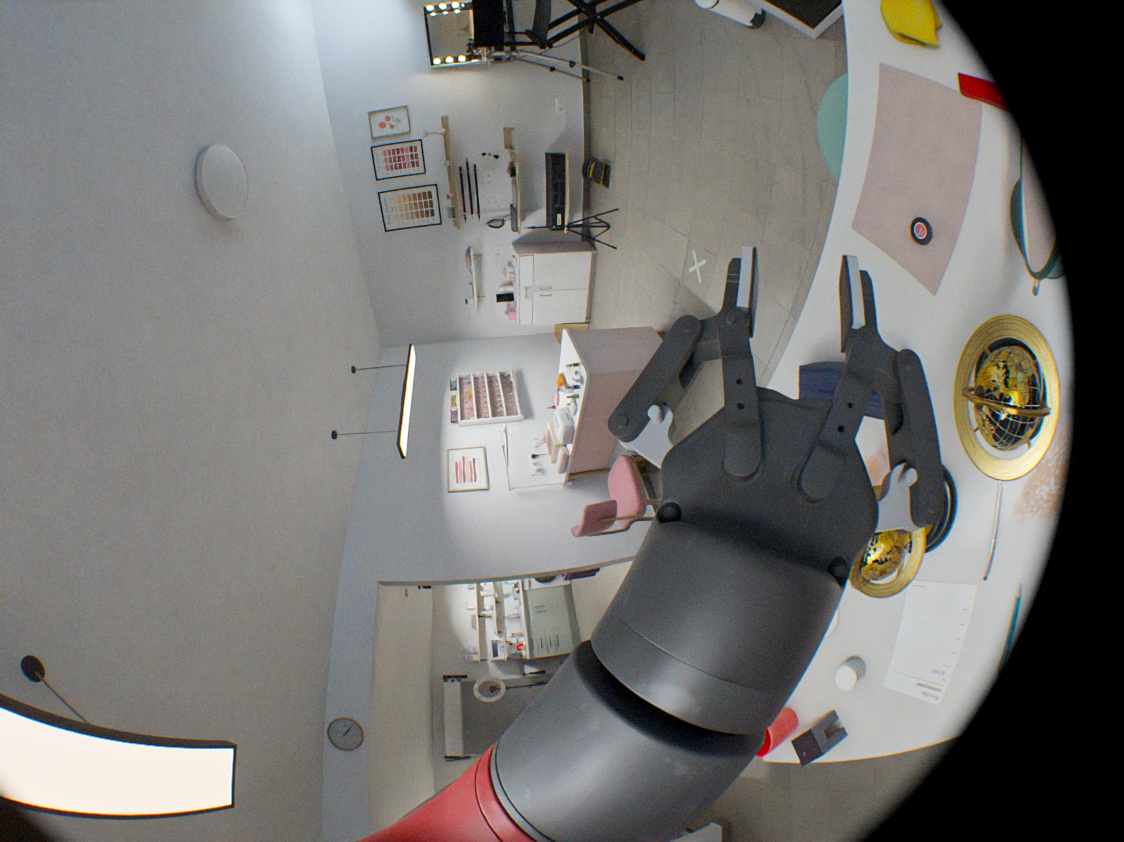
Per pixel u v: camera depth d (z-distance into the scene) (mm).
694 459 99
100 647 439
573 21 1972
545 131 2772
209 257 1255
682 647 56
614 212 2701
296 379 2083
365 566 2323
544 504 2591
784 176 872
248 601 1224
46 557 390
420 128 2756
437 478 2889
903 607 139
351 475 2863
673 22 1036
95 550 567
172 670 660
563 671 83
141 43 512
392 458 3093
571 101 2548
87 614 451
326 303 2658
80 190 534
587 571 2368
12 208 306
